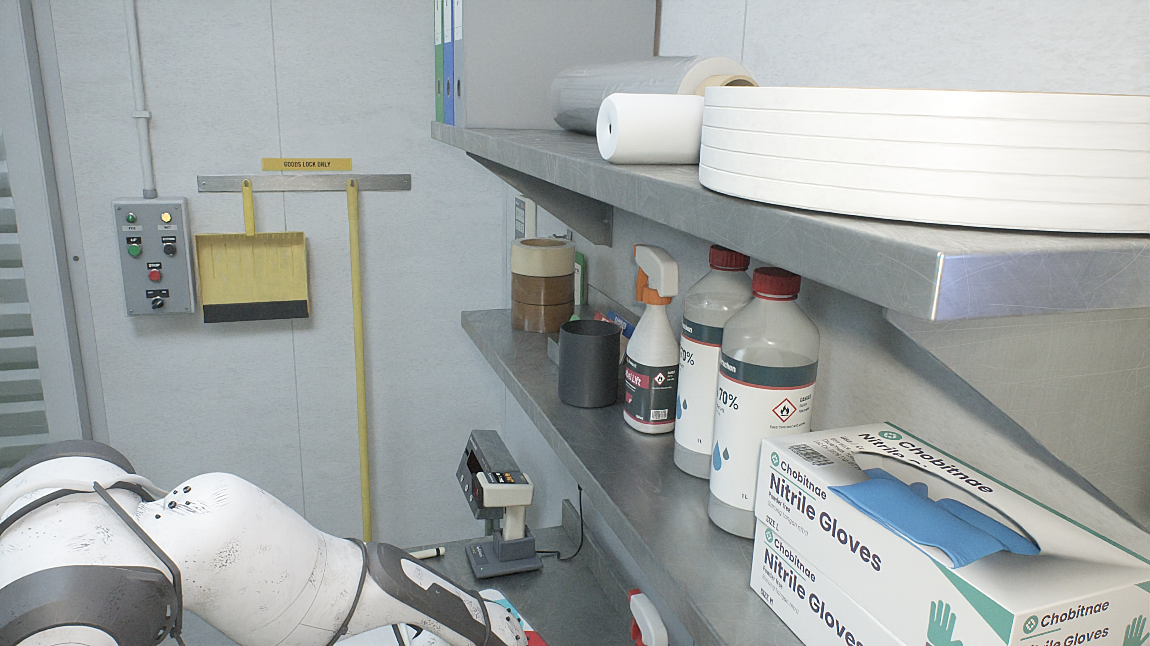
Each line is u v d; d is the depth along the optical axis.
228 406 2.105
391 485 2.310
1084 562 0.487
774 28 0.942
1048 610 0.445
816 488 0.588
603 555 1.504
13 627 0.524
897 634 0.521
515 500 1.522
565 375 1.069
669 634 1.327
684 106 0.653
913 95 0.370
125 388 2.013
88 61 1.807
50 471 0.631
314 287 2.095
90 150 1.853
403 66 2.021
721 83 0.738
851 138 0.390
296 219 2.036
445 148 2.107
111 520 0.606
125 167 1.885
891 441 0.652
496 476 1.536
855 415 0.847
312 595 0.688
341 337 2.152
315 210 2.045
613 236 1.451
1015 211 0.366
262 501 0.670
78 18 1.779
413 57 2.023
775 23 0.939
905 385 0.774
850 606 0.562
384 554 0.755
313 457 2.214
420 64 2.032
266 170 1.984
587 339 1.041
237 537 0.636
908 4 0.740
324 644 0.717
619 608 1.424
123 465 0.677
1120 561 0.489
